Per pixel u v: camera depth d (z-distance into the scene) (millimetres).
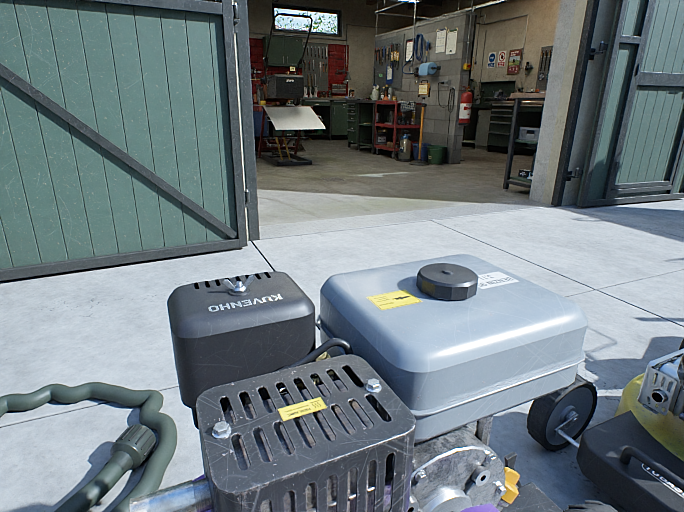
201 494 262
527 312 382
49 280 2047
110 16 1908
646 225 3163
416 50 6518
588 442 923
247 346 366
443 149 6081
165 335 1588
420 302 398
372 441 255
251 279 401
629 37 3225
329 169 5532
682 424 999
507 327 359
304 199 3821
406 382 324
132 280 2062
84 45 1896
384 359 336
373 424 269
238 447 260
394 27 10084
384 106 7595
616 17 3160
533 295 417
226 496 221
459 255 523
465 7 8865
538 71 7408
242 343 363
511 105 7208
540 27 7301
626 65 3341
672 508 774
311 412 278
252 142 2488
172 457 1032
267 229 2900
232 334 357
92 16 1878
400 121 7032
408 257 2429
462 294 399
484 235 2859
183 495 258
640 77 3391
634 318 1772
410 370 319
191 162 2253
